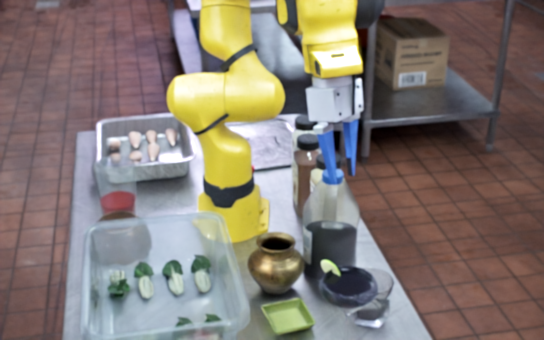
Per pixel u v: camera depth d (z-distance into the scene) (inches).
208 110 64.44
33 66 217.54
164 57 223.71
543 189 151.48
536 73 209.54
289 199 76.93
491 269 127.22
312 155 72.52
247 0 65.31
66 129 178.67
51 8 271.59
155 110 188.43
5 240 136.15
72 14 264.60
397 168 159.94
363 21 50.64
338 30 46.57
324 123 48.38
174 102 64.53
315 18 46.40
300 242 69.86
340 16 46.32
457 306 118.47
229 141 66.78
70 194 150.94
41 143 171.96
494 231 137.74
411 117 158.97
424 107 163.68
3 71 214.02
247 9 65.28
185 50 198.55
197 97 64.10
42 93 199.01
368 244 69.49
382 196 149.40
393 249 132.76
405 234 137.05
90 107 190.41
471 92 171.17
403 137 173.52
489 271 126.72
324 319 59.99
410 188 152.20
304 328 58.52
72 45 234.22
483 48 229.08
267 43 203.26
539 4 272.03
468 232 137.50
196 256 65.84
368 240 70.09
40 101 194.13
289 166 83.40
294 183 73.51
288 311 60.56
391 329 58.85
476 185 153.13
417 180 155.17
